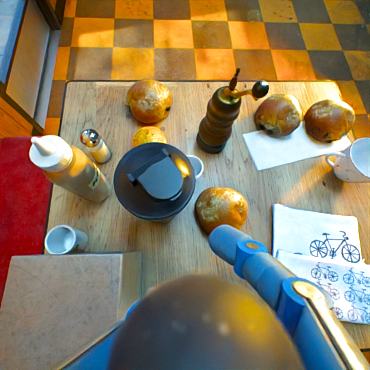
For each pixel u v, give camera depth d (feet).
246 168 1.475
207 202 1.210
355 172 1.271
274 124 1.457
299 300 0.244
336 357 0.181
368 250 1.350
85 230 1.274
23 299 0.665
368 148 1.379
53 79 4.545
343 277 1.241
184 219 1.335
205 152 1.493
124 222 1.304
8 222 2.154
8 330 0.638
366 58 5.372
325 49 5.377
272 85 1.724
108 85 1.618
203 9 5.546
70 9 5.229
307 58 5.237
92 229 1.279
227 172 1.456
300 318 0.228
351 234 1.346
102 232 1.277
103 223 1.294
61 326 0.650
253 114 1.622
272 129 1.500
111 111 1.547
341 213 1.417
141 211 0.759
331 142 1.529
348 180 1.375
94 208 1.319
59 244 1.154
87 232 1.271
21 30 3.857
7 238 2.106
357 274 1.240
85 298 0.678
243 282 1.242
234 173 1.457
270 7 5.745
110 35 5.048
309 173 1.495
